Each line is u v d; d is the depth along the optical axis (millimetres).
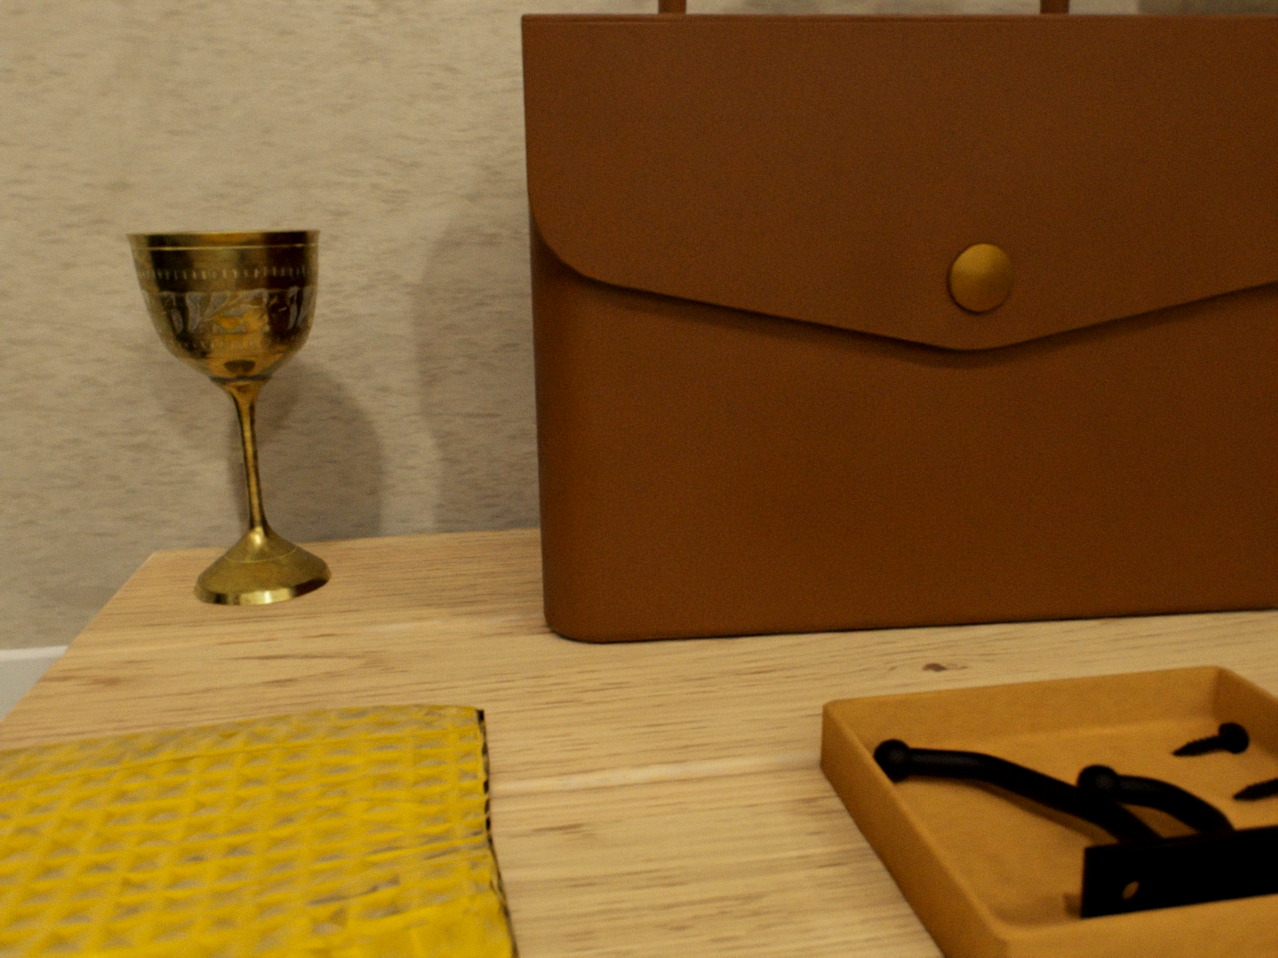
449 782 265
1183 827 244
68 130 449
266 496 501
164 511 495
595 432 341
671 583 356
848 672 338
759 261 327
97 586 499
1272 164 334
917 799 258
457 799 258
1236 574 376
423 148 474
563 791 277
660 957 210
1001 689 282
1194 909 191
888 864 234
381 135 470
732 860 241
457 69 469
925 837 215
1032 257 335
